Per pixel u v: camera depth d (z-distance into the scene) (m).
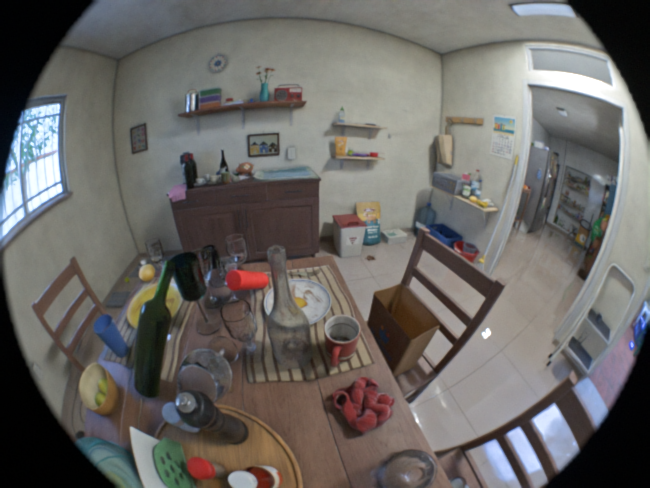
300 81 1.643
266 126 1.773
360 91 1.821
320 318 0.519
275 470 0.155
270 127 1.789
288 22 1.280
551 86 0.626
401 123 2.085
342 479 0.169
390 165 2.293
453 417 0.676
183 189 1.413
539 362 0.764
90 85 0.519
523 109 1.028
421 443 0.221
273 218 1.769
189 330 0.448
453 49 1.479
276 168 1.991
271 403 0.314
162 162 1.585
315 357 0.429
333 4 1.037
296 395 0.338
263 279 0.606
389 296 0.724
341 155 2.013
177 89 1.304
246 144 1.799
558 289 1.412
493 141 1.494
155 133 1.422
